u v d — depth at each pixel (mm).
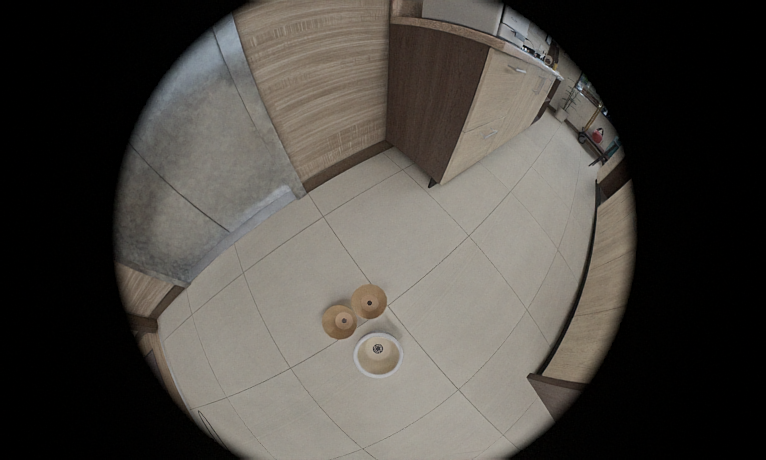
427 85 612
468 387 623
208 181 641
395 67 658
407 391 641
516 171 1204
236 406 526
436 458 419
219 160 618
